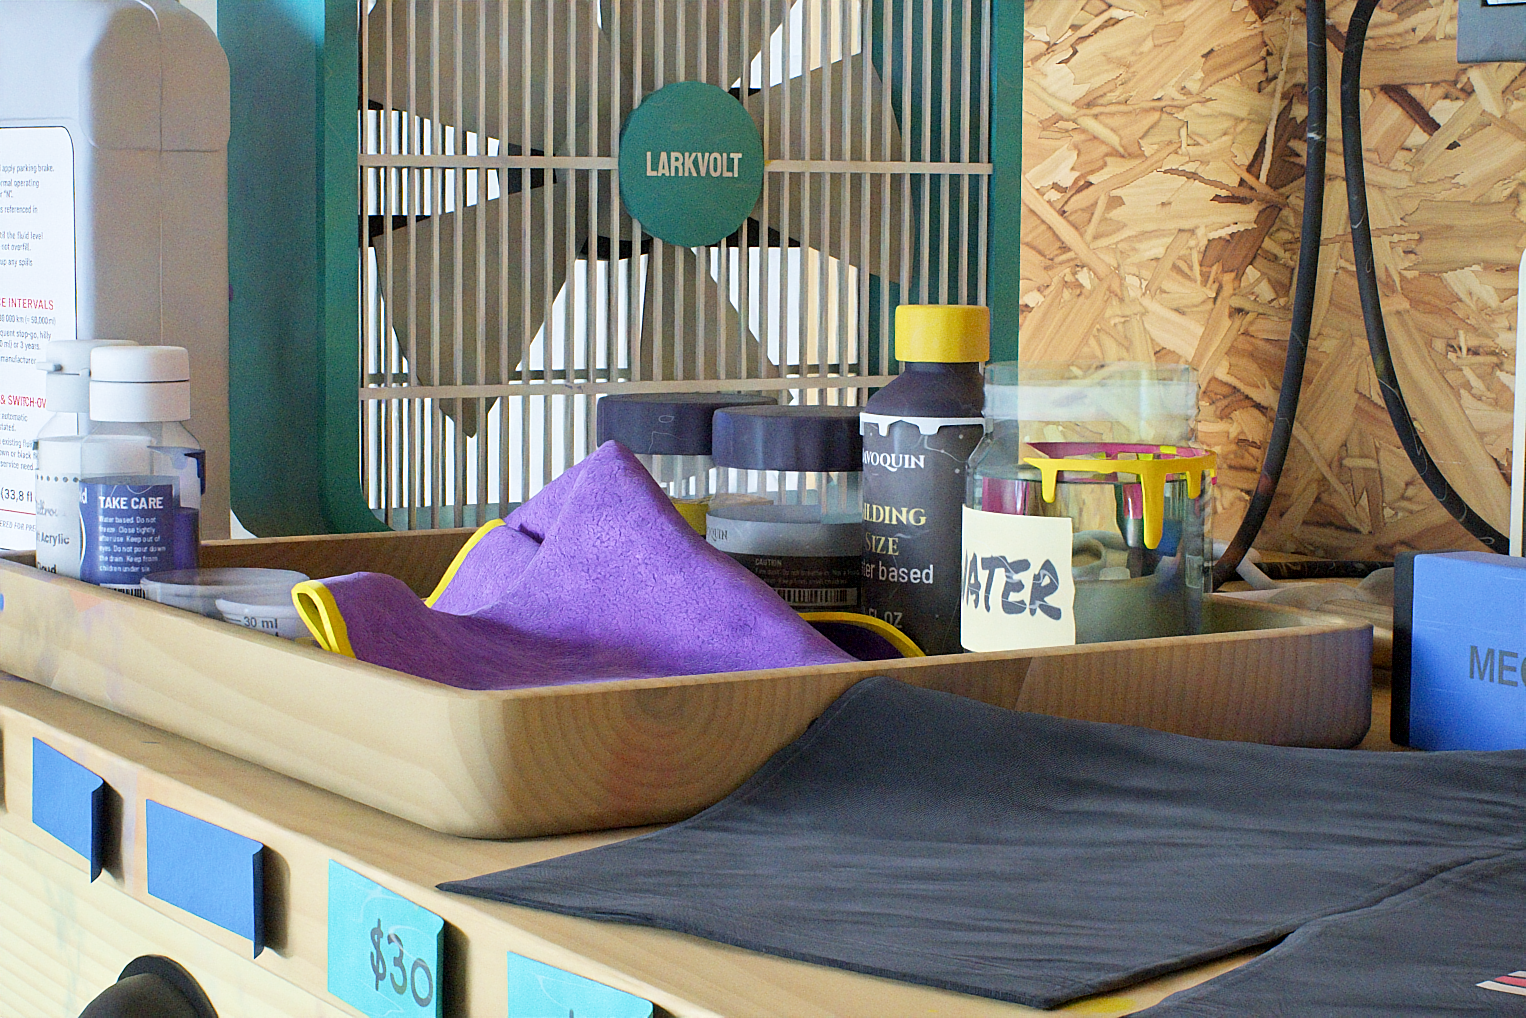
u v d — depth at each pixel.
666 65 1.219
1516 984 0.596
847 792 0.755
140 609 0.884
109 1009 0.903
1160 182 1.435
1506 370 1.255
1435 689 0.865
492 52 1.184
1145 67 1.441
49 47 1.057
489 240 1.178
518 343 1.213
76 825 0.873
